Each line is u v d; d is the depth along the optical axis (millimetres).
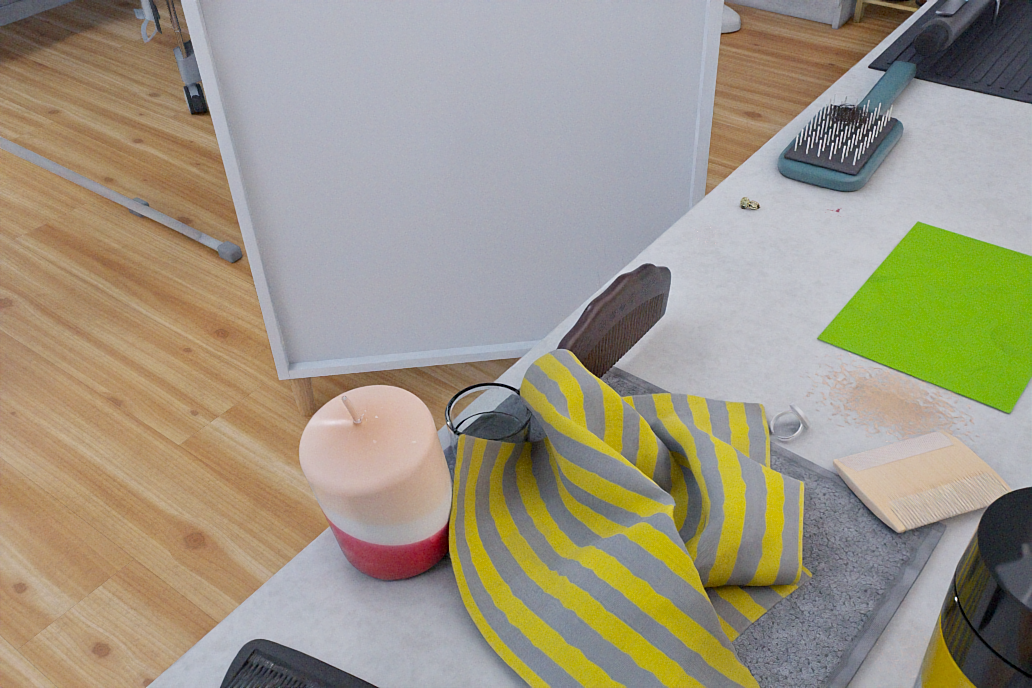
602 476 539
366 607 530
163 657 1392
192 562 1517
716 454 546
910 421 621
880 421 621
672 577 488
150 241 2207
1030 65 988
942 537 552
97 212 2309
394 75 1377
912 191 826
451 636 514
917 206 808
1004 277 729
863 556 538
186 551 1533
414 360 1676
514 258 1589
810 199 823
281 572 550
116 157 2509
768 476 534
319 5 1307
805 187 838
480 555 541
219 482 1641
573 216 1550
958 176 841
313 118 1405
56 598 1477
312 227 1516
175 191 2371
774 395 644
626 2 1345
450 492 533
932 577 532
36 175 2452
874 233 781
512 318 1665
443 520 529
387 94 1393
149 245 2195
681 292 732
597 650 483
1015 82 962
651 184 1528
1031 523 329
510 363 1844
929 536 546
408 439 493
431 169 1474
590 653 483
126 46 3043
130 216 2291
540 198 1524
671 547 491
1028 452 598
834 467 584
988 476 573
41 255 2180
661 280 668
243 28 1316
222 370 1860
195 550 1534
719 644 483
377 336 1660
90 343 1937
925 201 814
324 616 527
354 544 518
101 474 1666
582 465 542
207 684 499
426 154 1457
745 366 667
